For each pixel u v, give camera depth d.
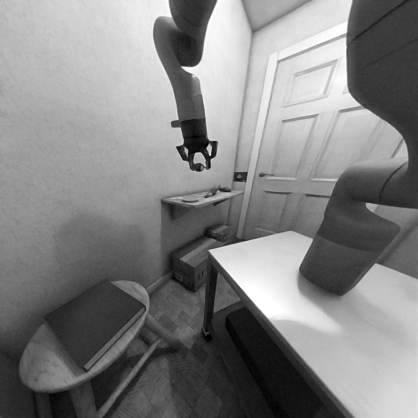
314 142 0.952
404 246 0.842
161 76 0.536
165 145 0.643
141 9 0.429
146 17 0.445
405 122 0.131
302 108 0.926
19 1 0.274
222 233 1.125
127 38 0.422
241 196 1.416
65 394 0.467
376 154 0.814
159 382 0.497
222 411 0.439
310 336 0.192
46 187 0.378
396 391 0.144
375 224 0.205
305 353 0.173
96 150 0.442
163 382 0.498
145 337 0.633
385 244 0.209
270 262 0.353
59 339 0.315
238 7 0.758
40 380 0.272
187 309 0.767
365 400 0.138
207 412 0.437
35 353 0.313
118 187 0.529
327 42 0.772
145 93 0.508
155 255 0.808
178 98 0.318
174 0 0.196
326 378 0.152
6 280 0.369
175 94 0.318
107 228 0.542
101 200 0.496
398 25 0.098
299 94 0.913
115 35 0.399
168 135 0.640
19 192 0.343
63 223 0.429
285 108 0.976
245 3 0.772
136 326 0.371
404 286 0.284
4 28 0.270
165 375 0.515
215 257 0.369
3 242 0.346
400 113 0.128
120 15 0.395
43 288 0.437
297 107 0.939
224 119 0.966
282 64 0.907
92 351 0.295
